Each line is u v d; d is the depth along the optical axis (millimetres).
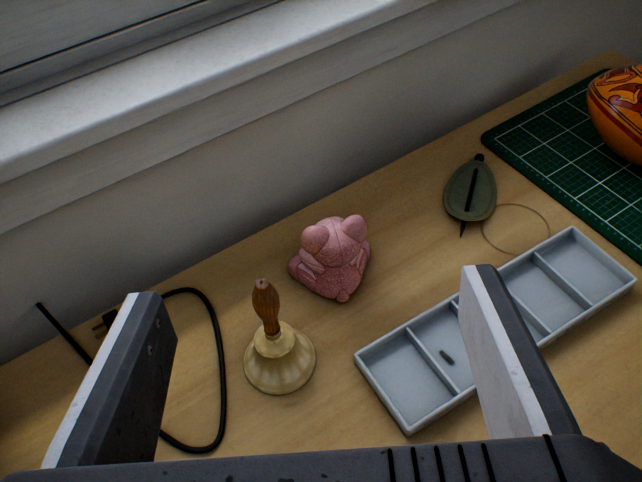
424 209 730
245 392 584
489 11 754
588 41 985
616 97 672
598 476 76
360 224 572
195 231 737
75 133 496
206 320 642
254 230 807
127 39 572
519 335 115
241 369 600
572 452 79
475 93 893
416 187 756
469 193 727
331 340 616
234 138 666
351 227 569
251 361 587
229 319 641
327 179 824
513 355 110
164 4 571
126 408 116
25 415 582
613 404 553
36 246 608
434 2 683
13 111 518
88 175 568
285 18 595
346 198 750
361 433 549
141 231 682
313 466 81
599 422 543
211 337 628
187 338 629
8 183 524
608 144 709
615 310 619
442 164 781
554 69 984
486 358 123
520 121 824
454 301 626
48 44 533
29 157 485
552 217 709
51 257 630
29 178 533
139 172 620
